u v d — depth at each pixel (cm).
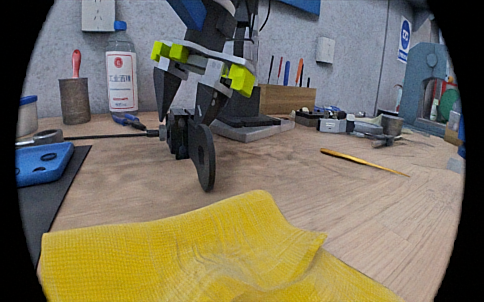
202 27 23.8
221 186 21.1
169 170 23.7
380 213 18.1
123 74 47.1
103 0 46.1
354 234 15.3
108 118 48.2
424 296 9.8
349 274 11.0
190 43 24.0
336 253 13.5
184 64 27.7
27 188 16.2
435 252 13.1
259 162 28.1
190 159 27.3
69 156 22.9
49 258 7.2
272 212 15.0
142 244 10.0
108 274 8.0
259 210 14.8
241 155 30.2
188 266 10.0
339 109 84.5
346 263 12.7
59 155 23.4
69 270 7.3
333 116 48.7
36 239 11.2
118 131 37.8
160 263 9.8
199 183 21.3
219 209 13.8
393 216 17.7
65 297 6.8
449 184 25.1
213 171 17.5
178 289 8.3
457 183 25.5
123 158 26.0
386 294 9.4
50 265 7.1
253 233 13.3
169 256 10.3
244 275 9.6
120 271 8.4
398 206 19.4
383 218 17.4
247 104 45.2
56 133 27.6
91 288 7.4
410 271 11.8
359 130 49.4
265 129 40.5
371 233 15.5
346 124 48.5
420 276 11.3
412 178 26.5
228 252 11.6
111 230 9.6
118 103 48.3
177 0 19.6
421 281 10.9
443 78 68.0
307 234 12.2
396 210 18.7
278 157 30.5
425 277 11.1
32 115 33.7
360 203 19.7
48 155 22.7
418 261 12.5
